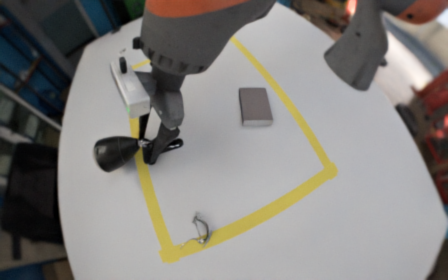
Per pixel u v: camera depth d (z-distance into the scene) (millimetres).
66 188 300
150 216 279
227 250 251
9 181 294
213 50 139
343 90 396
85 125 379
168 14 96
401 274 152
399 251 183
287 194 287
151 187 303
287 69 428
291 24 570
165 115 197
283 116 359
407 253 172
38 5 1010
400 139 316
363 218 245
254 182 301
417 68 2048
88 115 394
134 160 328
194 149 334
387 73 1707
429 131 1012
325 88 397
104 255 238
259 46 479
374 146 315
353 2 1994
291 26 560
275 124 351
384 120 348
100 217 274
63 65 1513
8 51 594
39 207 426
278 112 364
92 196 294
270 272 227
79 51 2303
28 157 416
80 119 391
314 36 531
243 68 430
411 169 270
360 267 197
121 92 141
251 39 499
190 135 348
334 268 210
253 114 334
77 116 398
